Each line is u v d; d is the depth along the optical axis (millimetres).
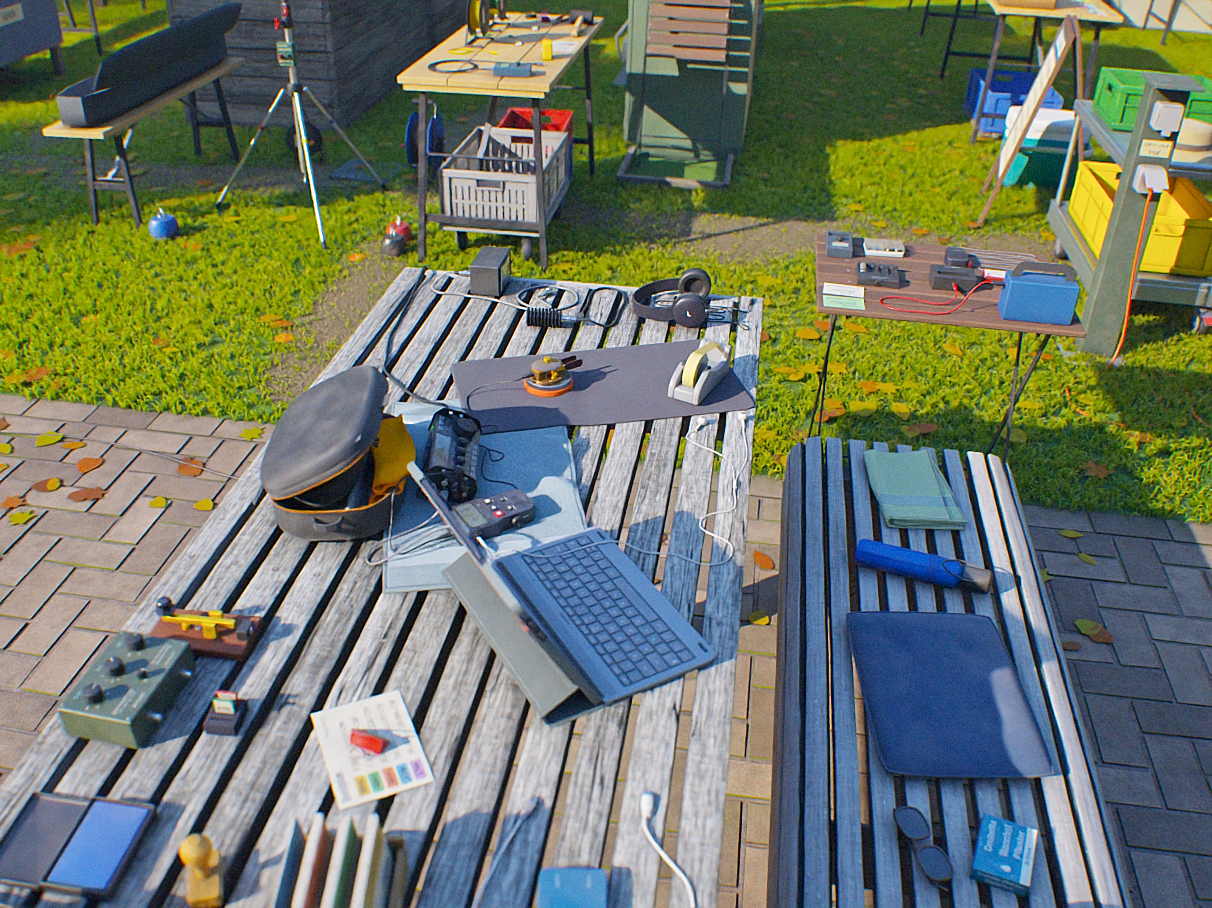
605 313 2170
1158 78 3204
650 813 1141
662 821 1133
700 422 1807
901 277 2516
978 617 1836
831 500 2177
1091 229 4076
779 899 1451
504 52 4195
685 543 1539
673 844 2006
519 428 1776
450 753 1204
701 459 1725
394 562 1478
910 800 1544
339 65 5570
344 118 5720
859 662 1749
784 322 3877
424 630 1373
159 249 4285
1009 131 5205
